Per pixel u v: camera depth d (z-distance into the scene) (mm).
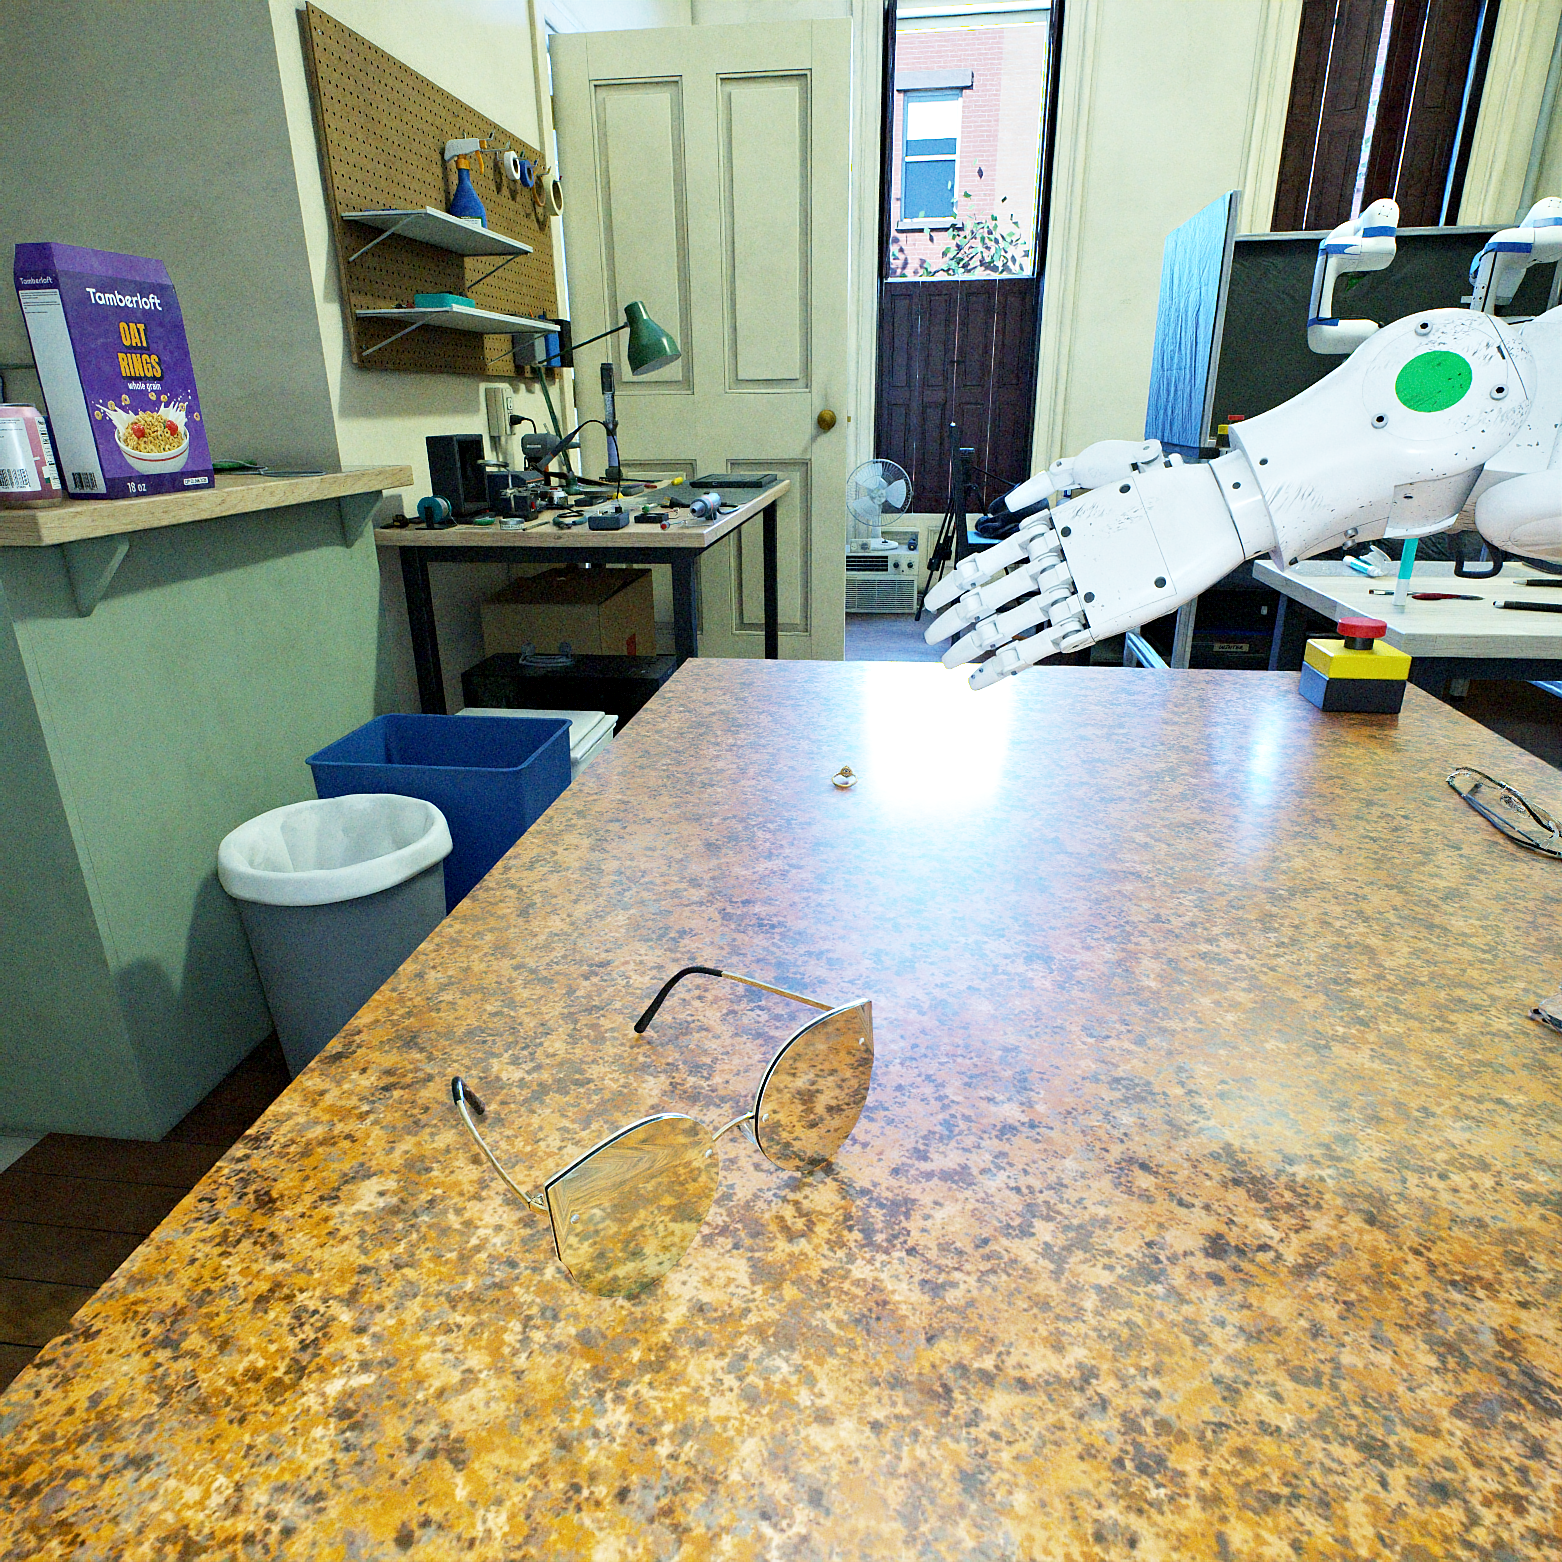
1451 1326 320
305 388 1964
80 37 1799
